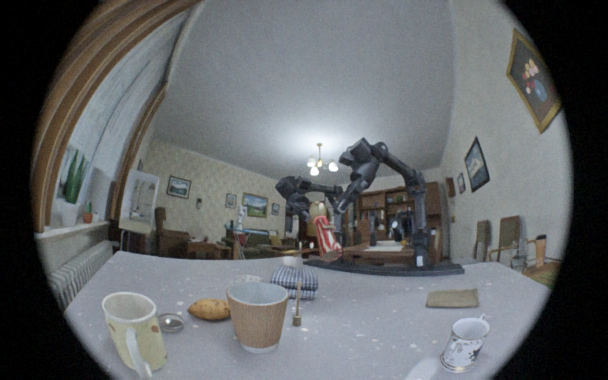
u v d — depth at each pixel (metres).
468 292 0.205
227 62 1.266
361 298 0.381
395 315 0.249
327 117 2.223
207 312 0.209
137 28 0.180
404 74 1.264
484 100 0.654
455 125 1.611
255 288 0.254
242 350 0.153
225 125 2.415
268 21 0.874
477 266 0.344
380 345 0.160
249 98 1.853
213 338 0.163
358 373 0.105
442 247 2.663
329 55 1.230
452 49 0.719
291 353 0.162
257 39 1.049
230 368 0.105
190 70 1.252
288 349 0.172
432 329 0.151
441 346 0.097
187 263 0.556
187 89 1.524
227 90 1.673
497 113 0.529
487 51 0.309
